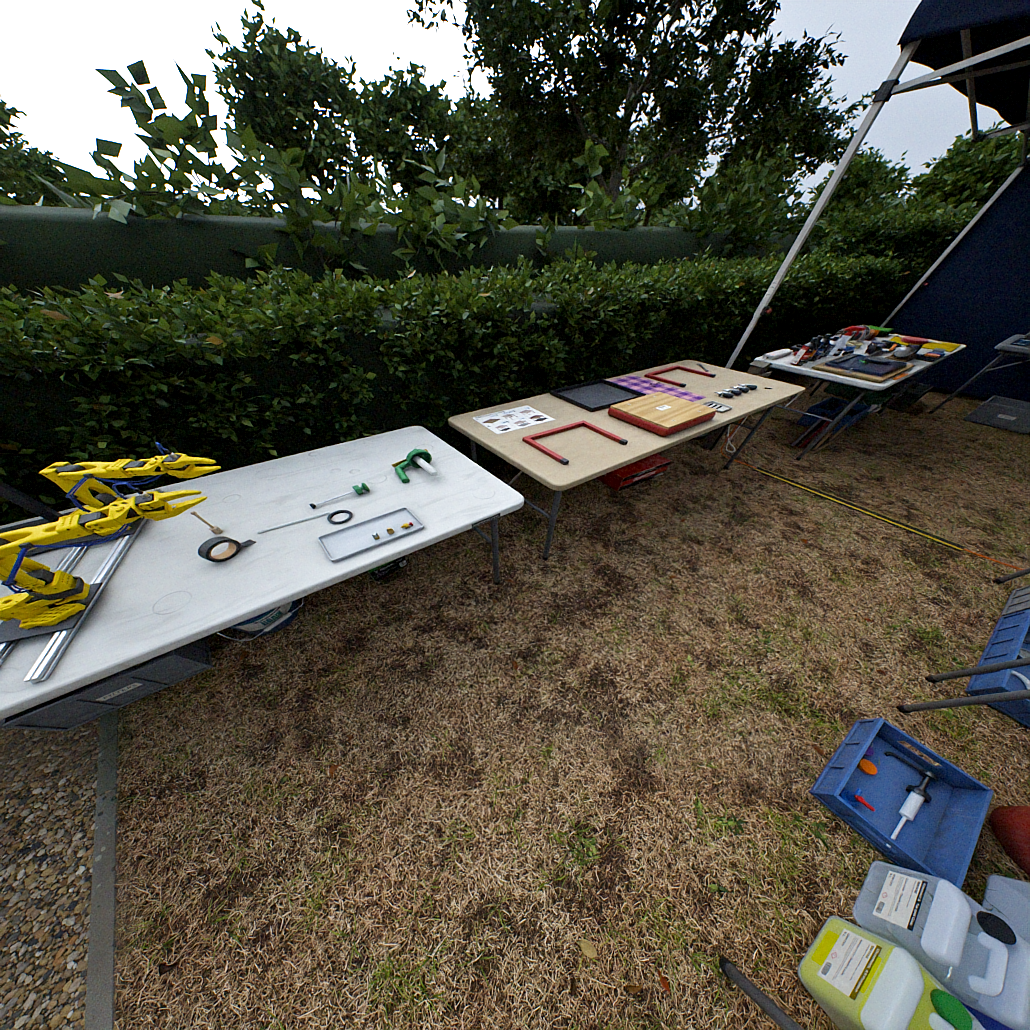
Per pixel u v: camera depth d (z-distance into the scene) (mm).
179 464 764
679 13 9423
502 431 1440
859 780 1040
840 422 2657
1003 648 1320
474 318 1553
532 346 1744
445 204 5030
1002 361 3216
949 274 3178
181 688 1237
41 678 631
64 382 947
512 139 12174
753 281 2408
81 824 953
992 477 2390
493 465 2373
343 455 1273
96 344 960
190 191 3569
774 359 2317
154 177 3717
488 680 1272
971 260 3054
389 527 967
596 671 1303
